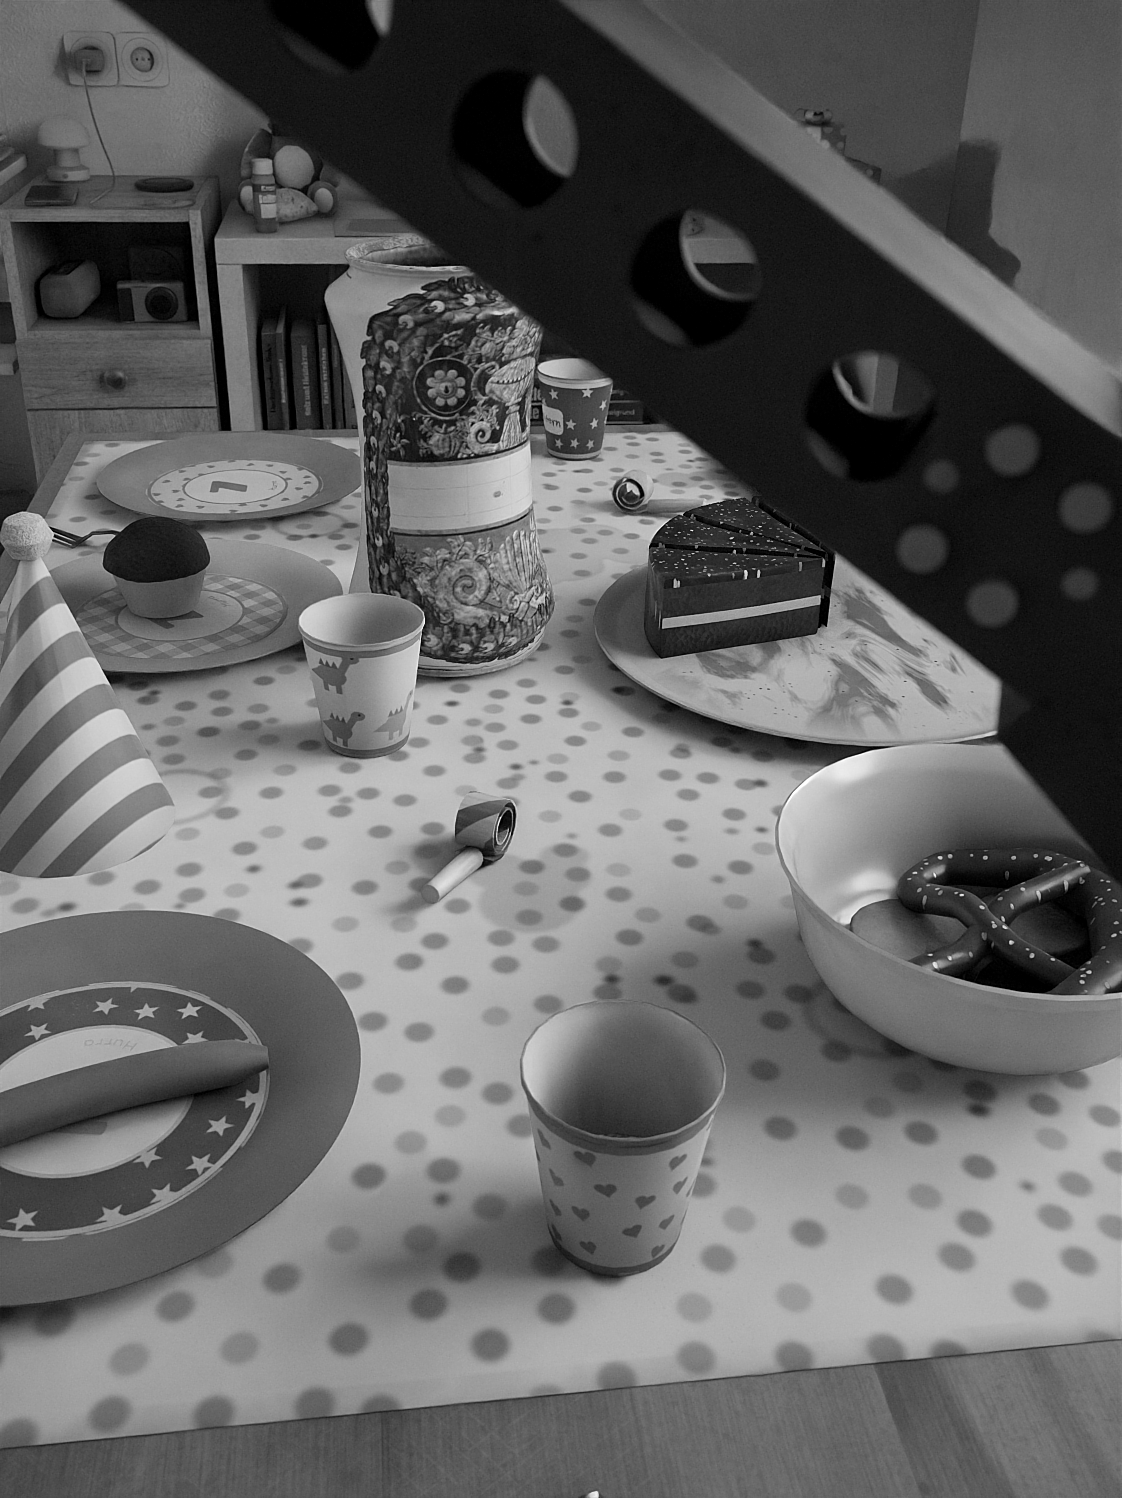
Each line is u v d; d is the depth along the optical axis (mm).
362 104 174
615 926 717
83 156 2468
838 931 591
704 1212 558
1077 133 2204
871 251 164
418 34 168
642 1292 524
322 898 732
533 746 874
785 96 2564
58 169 2380
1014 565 176
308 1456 466
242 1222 532
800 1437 476
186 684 934
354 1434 473
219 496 1237
